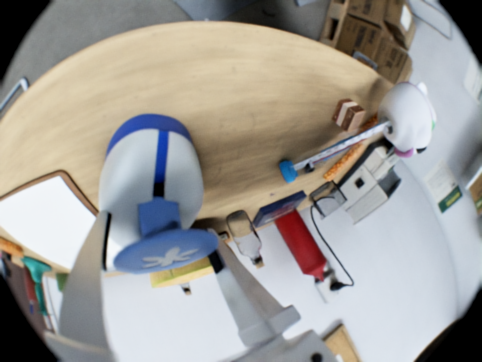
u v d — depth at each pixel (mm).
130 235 82
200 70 78
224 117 114
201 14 507
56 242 99
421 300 291
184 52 65
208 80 85
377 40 493
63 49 223
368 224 571
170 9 425
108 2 210
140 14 371
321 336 297
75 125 57
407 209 663
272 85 107
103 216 62
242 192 224
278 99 121
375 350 203
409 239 534
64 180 70
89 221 114
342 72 119
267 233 506
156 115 85
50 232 84
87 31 261
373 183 364
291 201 315
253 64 88
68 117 50
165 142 79
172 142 81
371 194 376
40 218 65
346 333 279
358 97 163
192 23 54
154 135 75
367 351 213
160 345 235
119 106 69
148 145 72
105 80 53
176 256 71
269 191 266
